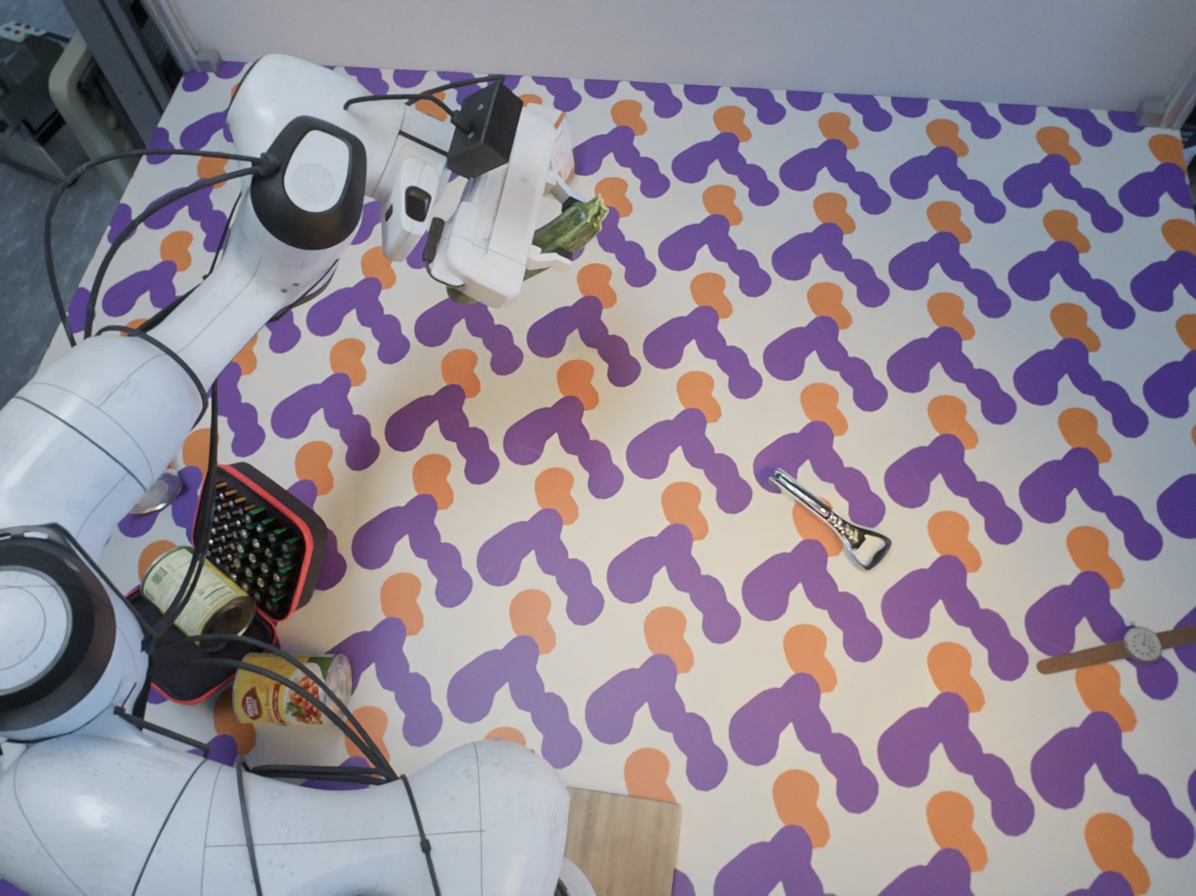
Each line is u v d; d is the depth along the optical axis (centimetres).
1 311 226.1
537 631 105.3
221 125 145.8
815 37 131.3
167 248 135.0
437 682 103.4
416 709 102.2
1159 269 121.4
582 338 122.8
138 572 112.0
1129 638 99.4
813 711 99.2
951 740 96.8
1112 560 104.3
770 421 115.3
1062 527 106.4
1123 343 116.8
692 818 95.2
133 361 66.0
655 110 140.6
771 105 139.4
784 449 113.4
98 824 54.0
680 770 97.4
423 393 120.7
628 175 135.1
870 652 101.6
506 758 62.3
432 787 60.8
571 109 141.9
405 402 120.2
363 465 116.5
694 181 133.7
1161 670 98.4
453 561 109.8
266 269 80.0
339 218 75.1
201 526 80.9
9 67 214.7
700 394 117.7
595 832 94.0
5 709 51.5
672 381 118.9
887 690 99.6
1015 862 91.2
